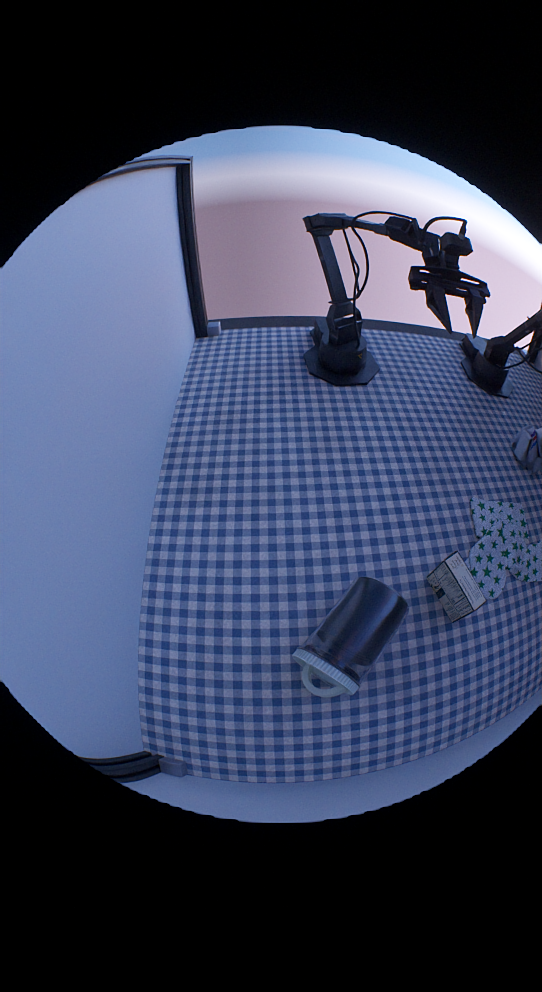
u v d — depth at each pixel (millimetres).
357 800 194
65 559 312
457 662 445
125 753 281
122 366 482
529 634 443
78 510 356
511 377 924
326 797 232
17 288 171
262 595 541
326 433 748
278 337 984
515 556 539
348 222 548
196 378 870
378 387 844
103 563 409
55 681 217
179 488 666
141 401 578
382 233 498
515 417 800
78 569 339
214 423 769
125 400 505
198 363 912
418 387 850
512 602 495
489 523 597
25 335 218
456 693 407
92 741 217
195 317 933
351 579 555
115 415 469
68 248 238
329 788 277
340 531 609
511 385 879
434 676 436
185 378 873
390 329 2610
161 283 620
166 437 735
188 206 610
